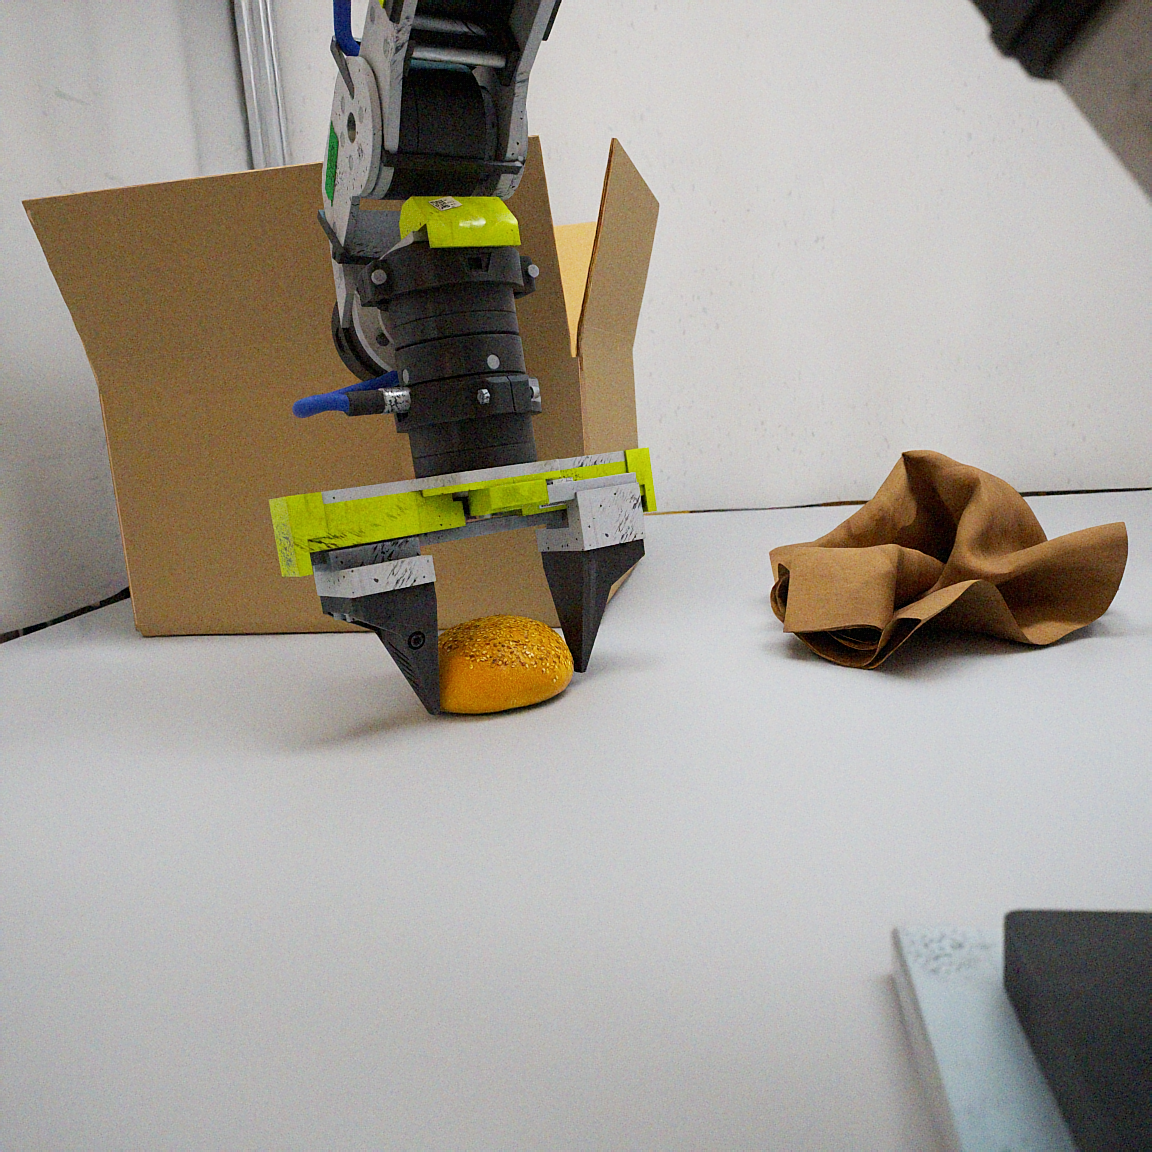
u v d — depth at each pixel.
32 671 0.580
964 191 0.987
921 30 0.966
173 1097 0.207
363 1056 0.216
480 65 0.400
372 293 0.413
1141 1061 0.159
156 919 0.282
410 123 0.400
